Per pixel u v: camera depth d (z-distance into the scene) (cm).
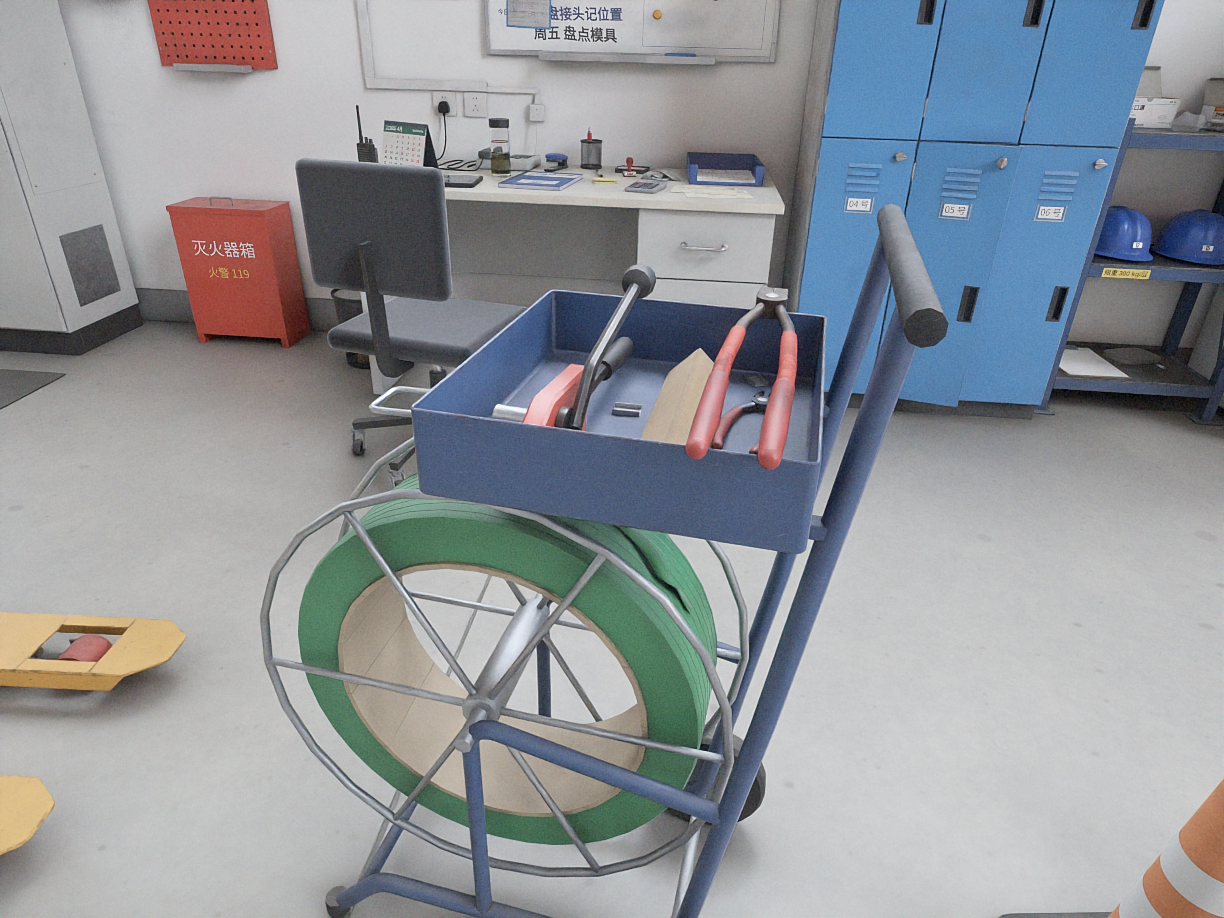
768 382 92.0
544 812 102.3
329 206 189.3
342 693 102.2
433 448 66.0
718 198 238.5
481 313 228.4
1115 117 228.9
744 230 237.4
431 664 116.7
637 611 83.4
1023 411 277.8
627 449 61.3
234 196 321.6
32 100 281.5
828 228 252.5
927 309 50.0
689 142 292.5
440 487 67.8
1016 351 264.2
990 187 236.3
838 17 225.2
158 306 348.9
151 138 314.4
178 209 302.6
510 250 311.1
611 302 96.0
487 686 94.2
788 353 73.6
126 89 306.5
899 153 239.4
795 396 89.6
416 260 188.2
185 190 322.8
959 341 258.7
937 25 223.3
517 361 88.5
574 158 299.8
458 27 283.2
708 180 264.5
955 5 220.6
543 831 104.7
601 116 291.7
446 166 285.9
